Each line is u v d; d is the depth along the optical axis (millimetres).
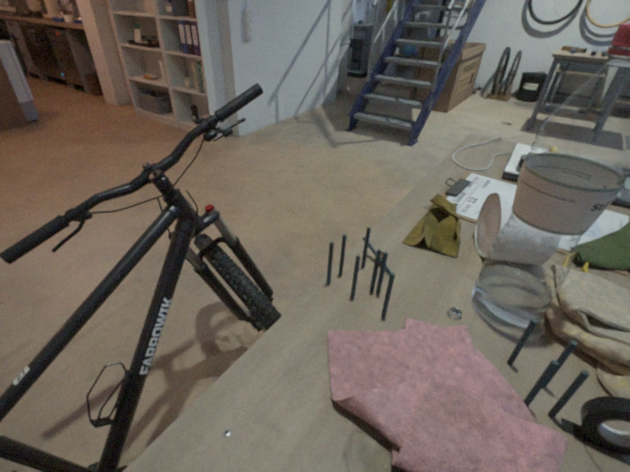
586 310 404
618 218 666
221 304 1845
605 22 5063
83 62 5135
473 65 5317
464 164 874
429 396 344
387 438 315
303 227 2471
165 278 908
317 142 3885
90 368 1515
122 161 3318
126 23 4008
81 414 1352
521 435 307
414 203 703
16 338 1633
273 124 4368
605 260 543
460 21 6036
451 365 375
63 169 3139
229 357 1580
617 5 4921
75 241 2263
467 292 494
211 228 2429
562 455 297
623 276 533
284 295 1912
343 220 2562
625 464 316
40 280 1956
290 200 2786
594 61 3828
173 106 4001
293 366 389
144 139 3814
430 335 418
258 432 330
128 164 3266
